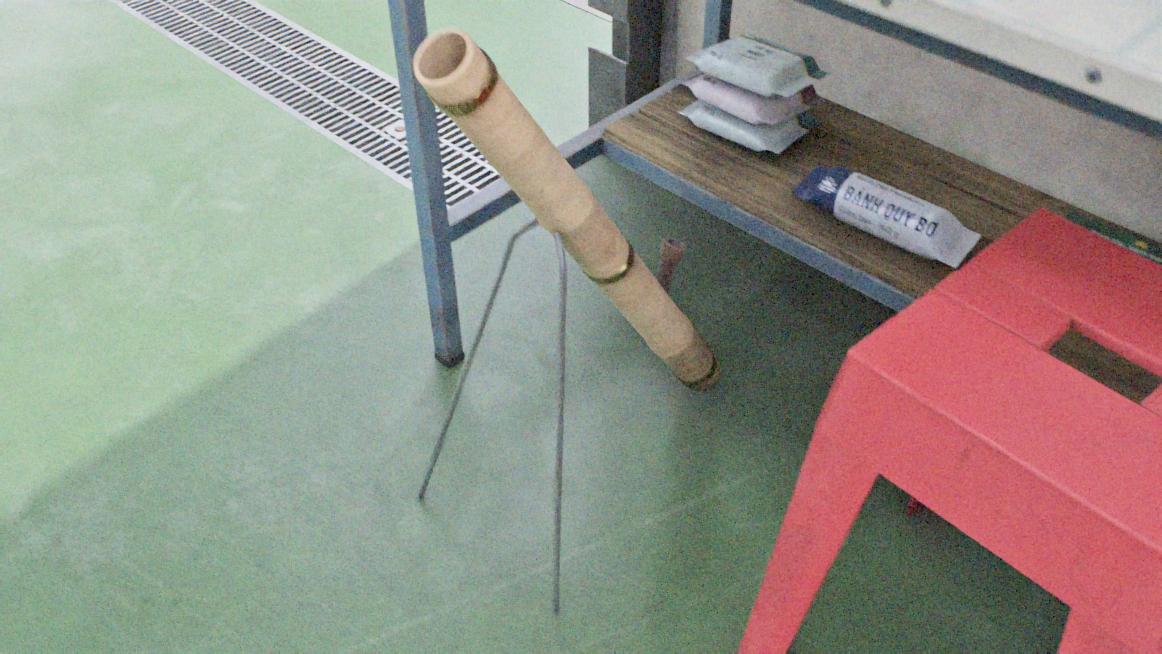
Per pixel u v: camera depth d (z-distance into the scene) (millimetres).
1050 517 662
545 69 1807
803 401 1254
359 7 1973
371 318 1363
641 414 1242
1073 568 663
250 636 1037
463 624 1045
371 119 1709
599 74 1586
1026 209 1170
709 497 1154
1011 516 683
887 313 1363
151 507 1150
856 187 1119
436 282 1210
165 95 1756
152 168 1607
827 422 773
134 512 1146
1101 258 802
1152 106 531
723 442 1210
